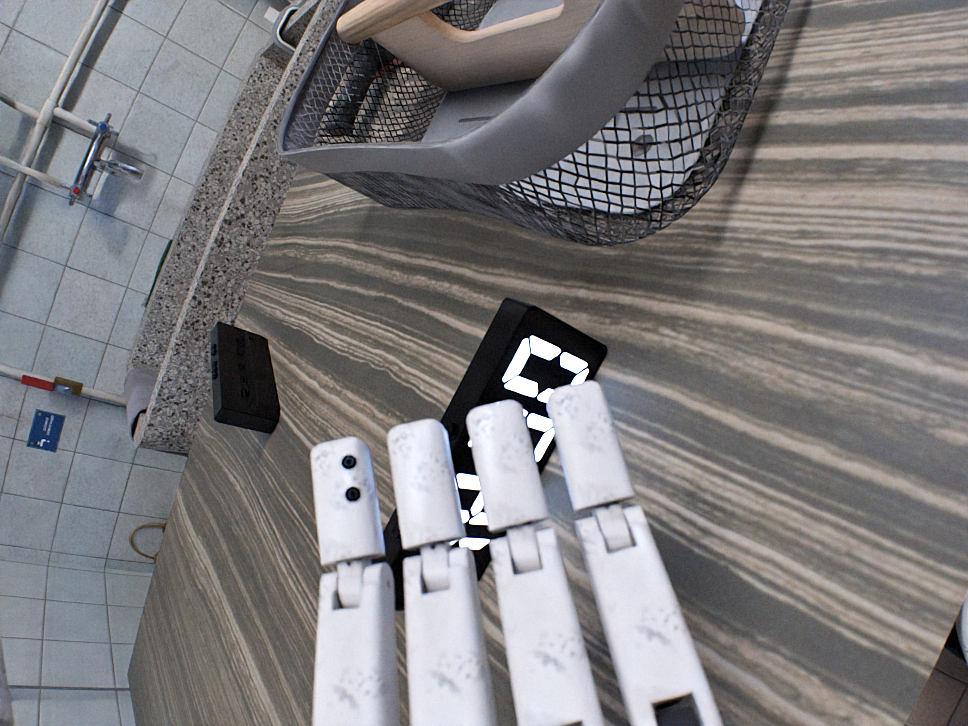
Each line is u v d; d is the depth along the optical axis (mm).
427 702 87
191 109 1165
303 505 424
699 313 220
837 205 187
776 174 210
